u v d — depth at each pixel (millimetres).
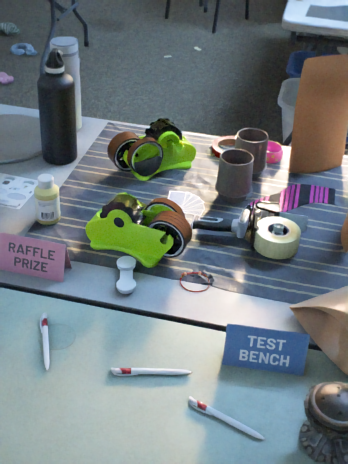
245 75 4168
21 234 1464
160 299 1309
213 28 4760
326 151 1715
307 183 1688
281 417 1087
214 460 1015
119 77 4061
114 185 1642
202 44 4582
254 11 5222
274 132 3550
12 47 4283
